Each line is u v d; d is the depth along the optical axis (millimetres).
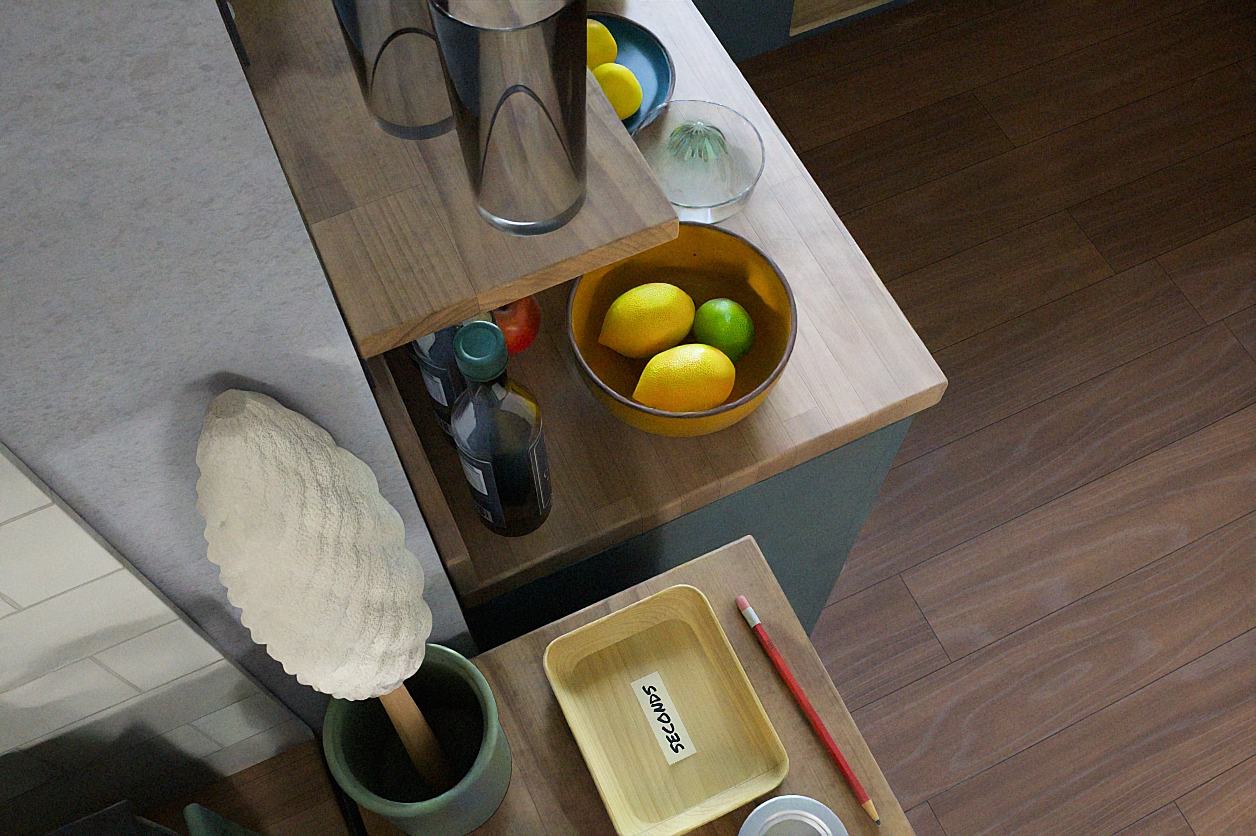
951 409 1999
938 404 2004
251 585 482
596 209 625
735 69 1157
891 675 1795
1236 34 2390
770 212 1079
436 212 625
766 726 771
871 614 1838
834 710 795
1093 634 1822
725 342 960
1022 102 2305
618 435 977
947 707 1772
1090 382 2022
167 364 439
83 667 596
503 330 964
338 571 489
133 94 331
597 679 801
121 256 382
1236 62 2355
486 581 921
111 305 399
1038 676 1792
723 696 795
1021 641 1817
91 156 342
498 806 755
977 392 2014
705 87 1146
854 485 1123
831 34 2385
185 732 734
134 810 817
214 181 372
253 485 453
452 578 879
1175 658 1803
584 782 774
